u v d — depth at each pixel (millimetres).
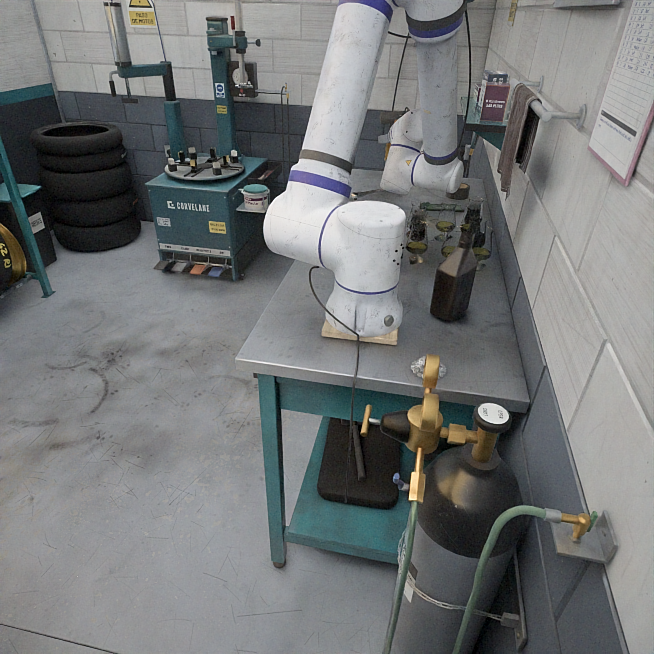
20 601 1530
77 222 3524
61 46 3555
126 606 1525
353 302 1157
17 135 3433
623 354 635
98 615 1501
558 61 1194
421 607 978
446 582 893
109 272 3401
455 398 1060
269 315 1287
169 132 3434
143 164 3931
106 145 3366
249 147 3681
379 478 1664
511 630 960
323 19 3131
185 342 2720
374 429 1860
